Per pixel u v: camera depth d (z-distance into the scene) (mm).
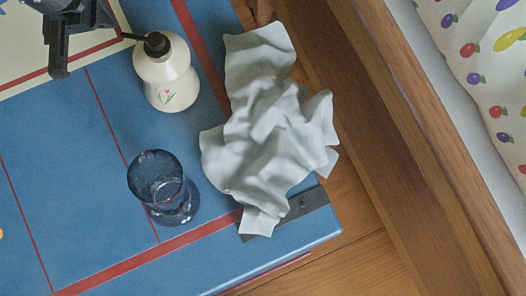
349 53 978
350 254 1441
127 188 912
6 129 930
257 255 895
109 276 886
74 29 657
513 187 985
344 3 911
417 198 968
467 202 790
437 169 845
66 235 897
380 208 1207
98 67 952
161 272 889
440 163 808
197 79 922
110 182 914
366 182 1223
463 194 792
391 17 843
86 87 945
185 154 924
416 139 871
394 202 1093
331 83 1148
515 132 836
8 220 901
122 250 893
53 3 629
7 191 910
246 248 897
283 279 1428
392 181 1052
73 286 883
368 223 1457
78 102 940
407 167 950
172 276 888
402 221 1097
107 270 888
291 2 1179
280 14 1298
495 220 781
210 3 978
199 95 943
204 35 967
